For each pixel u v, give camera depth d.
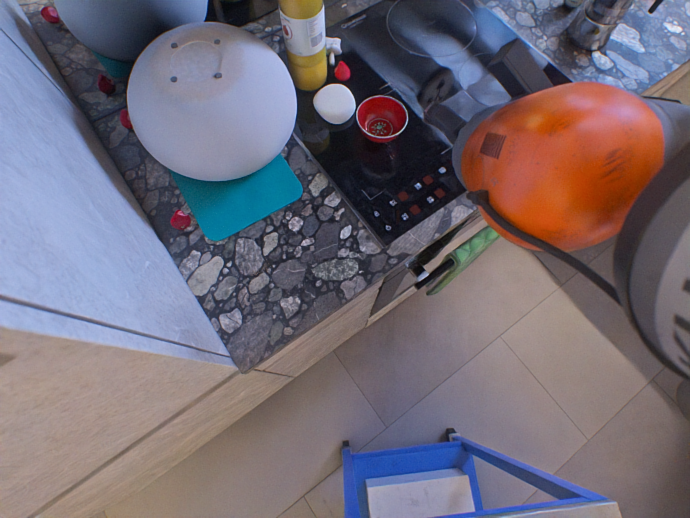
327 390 1.411
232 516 1.269
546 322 1.511
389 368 1.441
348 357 1.453
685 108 0.262
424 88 0.759
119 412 0.396
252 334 0.589
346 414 1.383
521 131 0.243
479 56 0.790
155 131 0.565
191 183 0.675
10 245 0.221
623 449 1.356
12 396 0.235
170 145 0.569
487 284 1.562
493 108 0.344
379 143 0.711
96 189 0.469
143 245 0.510
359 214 0.659
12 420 0.261
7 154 0.295
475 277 1.572
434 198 0.672
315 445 1.346
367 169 0.691
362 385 1.419
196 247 0.637
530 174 0.237
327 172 0.688
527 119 0.245
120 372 0.310
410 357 1.456
